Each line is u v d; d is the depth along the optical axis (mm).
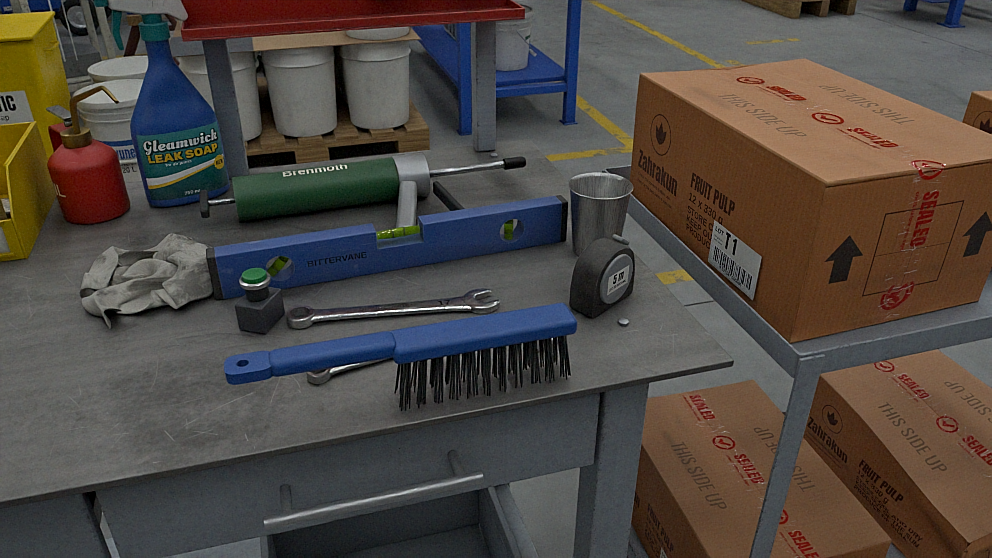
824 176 786
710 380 2058
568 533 1615
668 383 2046
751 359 2138
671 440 1350
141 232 939
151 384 688
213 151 995
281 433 635
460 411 660
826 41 5221
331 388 685
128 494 671
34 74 2737
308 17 993
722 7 6135
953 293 929
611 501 867
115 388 683
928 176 816
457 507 1302
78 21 5219
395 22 958
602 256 764
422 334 642
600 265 759
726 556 1133
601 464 832
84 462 604
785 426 854
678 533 1228
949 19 5643
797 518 1203
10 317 778
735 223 933
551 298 815
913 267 878
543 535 1611
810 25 5626
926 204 833
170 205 995
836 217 801
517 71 3746
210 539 724
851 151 854
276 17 981
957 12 5599
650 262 2602
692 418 1402
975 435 1385
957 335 871
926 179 817
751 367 2107
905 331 899
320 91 3145
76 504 661
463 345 639
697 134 982
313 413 656
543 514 1659
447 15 973
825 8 5844
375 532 1274
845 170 801
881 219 823
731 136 914
